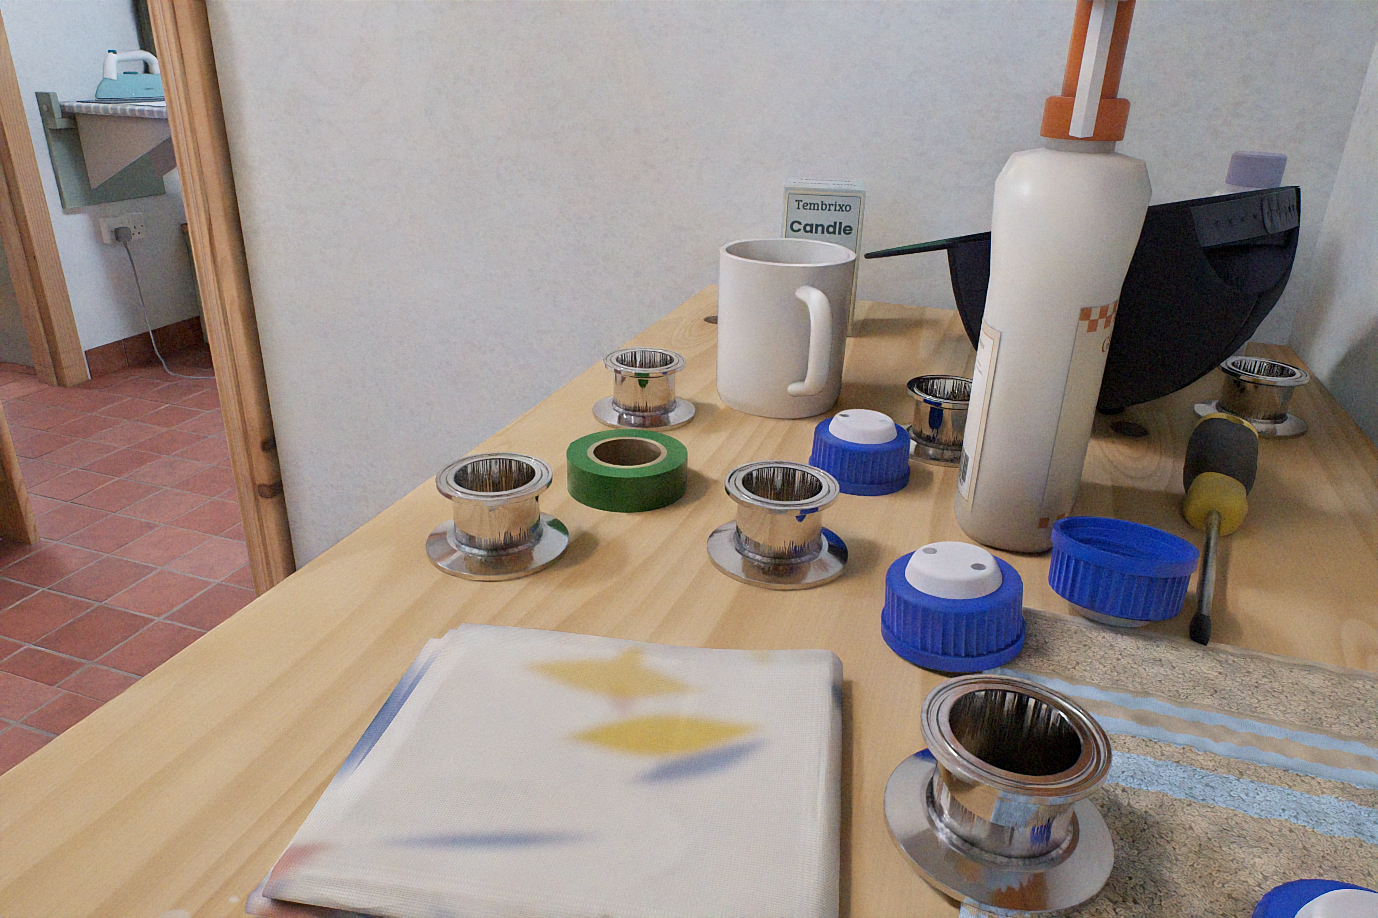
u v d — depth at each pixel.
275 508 1.221
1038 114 0.778
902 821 0.267
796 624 0.373
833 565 0.408
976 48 0.775
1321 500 0.492
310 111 1.006
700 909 0.235
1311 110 0.716
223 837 0.267
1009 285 0.391
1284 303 0.770
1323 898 0.212
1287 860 0.264
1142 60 0.740
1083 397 0.399
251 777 0.288
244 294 1.114
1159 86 0.743
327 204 1.043
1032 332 0.389
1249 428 0.505
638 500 0.456
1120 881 0.256
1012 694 0.274
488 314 1.026
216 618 1.898
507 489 0.434
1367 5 0.682
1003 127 0.790
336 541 1.232
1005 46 0.768
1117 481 0.507
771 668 0.332
